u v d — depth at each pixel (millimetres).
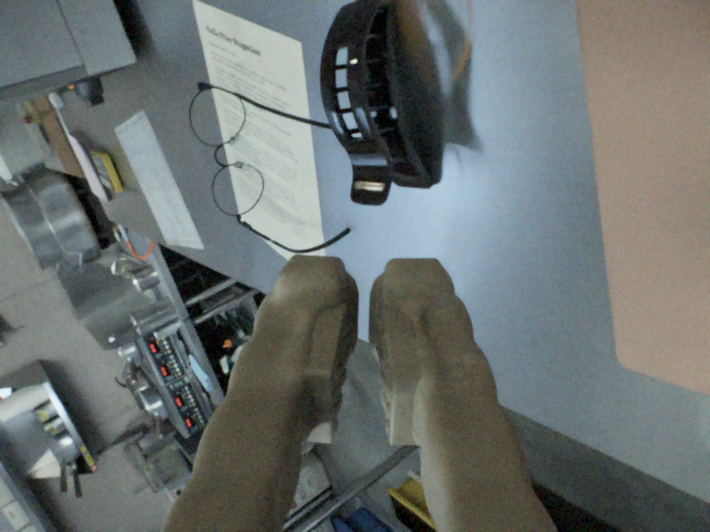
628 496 1592
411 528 2089
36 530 3080
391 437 117
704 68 215
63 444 3137
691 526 1455
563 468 1768
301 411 110
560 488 1827
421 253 415
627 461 342
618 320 299
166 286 2791
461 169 344
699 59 215
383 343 125
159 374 3008
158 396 3174
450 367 114
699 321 262
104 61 649
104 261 3271
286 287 130
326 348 117
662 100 232
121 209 1192
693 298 260
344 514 3933
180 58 604
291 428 100
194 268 3638
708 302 255
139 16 643
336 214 488
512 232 333
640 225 265
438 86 329
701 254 248
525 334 364
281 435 97
